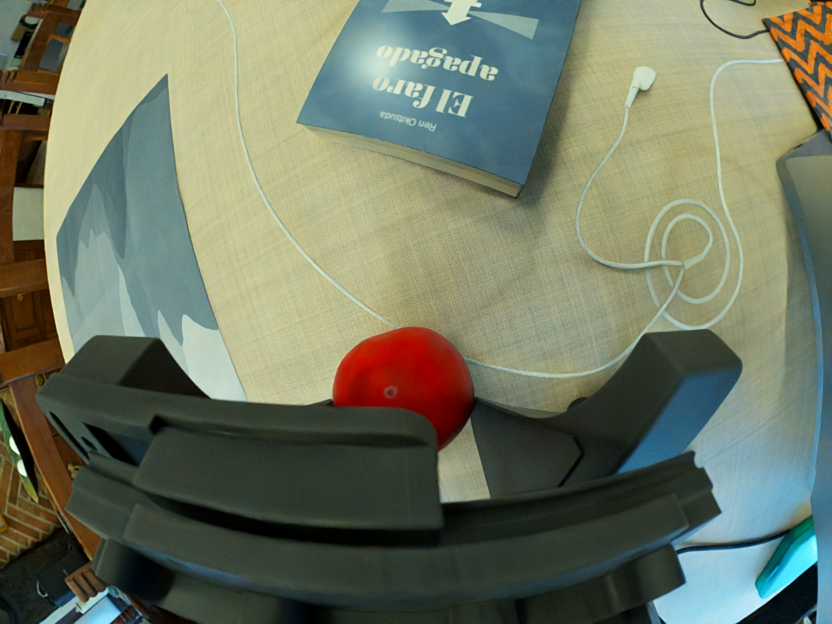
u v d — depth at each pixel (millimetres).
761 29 81
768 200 117
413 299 173
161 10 183
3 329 423
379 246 173
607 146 141
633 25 120
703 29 104
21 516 413
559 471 63
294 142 174
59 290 271
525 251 158
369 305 178
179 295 206
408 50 126
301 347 190
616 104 135
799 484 123
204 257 198
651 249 144
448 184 161
